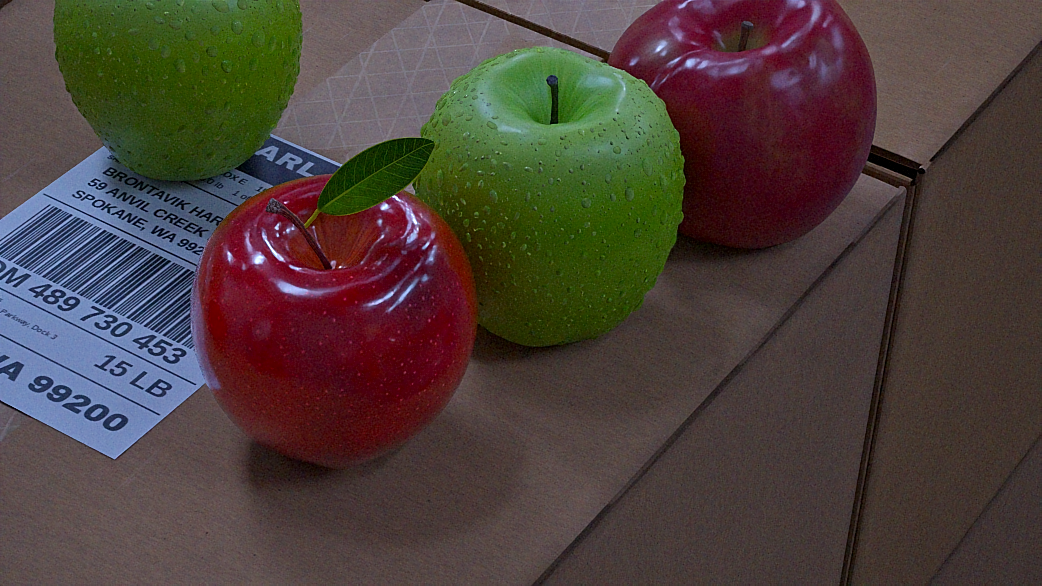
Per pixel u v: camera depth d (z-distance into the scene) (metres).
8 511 0.696
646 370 0.755
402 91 0.864
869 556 0.968
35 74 0.864
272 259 0.673
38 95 0.854
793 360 0.798
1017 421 1.095
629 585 0.745
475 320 0.696
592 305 0.728
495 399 0.741
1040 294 1.042
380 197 0.680
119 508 0.699
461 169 0.713
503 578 0.685
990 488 1.100
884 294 0.856
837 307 0.817
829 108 0.758
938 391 0.962
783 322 0.777
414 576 0.683
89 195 0.810
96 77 0.773
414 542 0.694
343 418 0.674
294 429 0.679
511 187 0.705
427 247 0.679
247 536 0.692
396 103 0.858
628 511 0.721
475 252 0.719
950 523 1.060
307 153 0.833
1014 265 0.986
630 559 0.738
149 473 0.710
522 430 0.731
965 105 0.872
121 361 0.747
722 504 0.791
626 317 0.749
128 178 0.818
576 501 0.709
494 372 0.751
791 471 0.843
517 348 0.760
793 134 0.755
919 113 0.867
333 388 0.668
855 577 0.963
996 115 0.888
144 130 0.781
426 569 0.686
